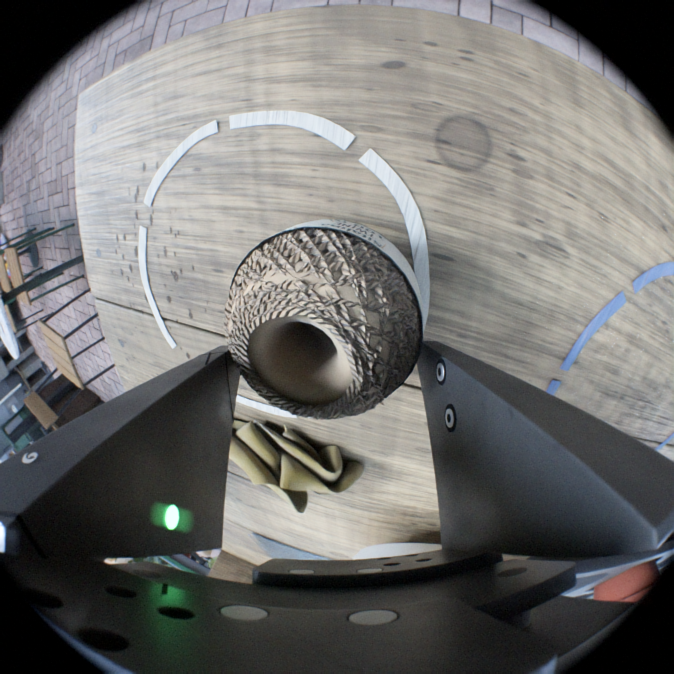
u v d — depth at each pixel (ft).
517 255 0.323
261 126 0.315
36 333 7.415
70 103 2.282
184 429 0.200
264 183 0.364
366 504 0.749
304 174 0.345
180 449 0.189
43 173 3.277
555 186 0.255
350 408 0.273
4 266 3.102
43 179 3.367
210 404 0.254
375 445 0.592
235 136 0.330
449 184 0.304
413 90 0.246
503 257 0.332
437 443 0.274
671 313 0.249
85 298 4.844
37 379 8.742
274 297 0.231
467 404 0.209
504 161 0.264
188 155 0.358
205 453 0.232
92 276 0.574
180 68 0.265
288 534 1.093
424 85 0.239
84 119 0.328
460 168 0.289
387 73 0.240
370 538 0.897
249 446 0.622
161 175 0.383
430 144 0.283
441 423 0.266
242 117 0.308
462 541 0.188
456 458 0.224
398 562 0.180
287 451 0.615
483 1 0.969
